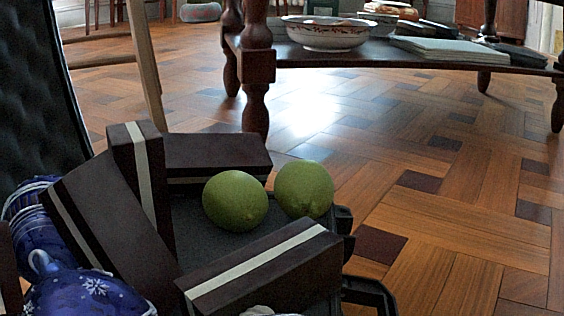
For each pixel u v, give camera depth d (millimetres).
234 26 1121
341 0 3866
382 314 371
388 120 1076
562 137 1034
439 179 775
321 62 803
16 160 336
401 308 463
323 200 412
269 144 906
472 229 616
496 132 1035
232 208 382
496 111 1215
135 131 326
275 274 274
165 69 1559
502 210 667
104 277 211
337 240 306
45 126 407
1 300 170
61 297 181
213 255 378
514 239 585
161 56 1806
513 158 879
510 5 2942
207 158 435
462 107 1228
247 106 824
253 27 756
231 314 254
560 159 883
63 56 428
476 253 558
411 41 937
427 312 454
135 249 274
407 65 847
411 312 456
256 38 753
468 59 900
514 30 3047
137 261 272
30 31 371
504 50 997
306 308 308
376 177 777
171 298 286
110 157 283
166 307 278
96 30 2942
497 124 1097
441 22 4162
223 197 385
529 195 716
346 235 405
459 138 979
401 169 811
